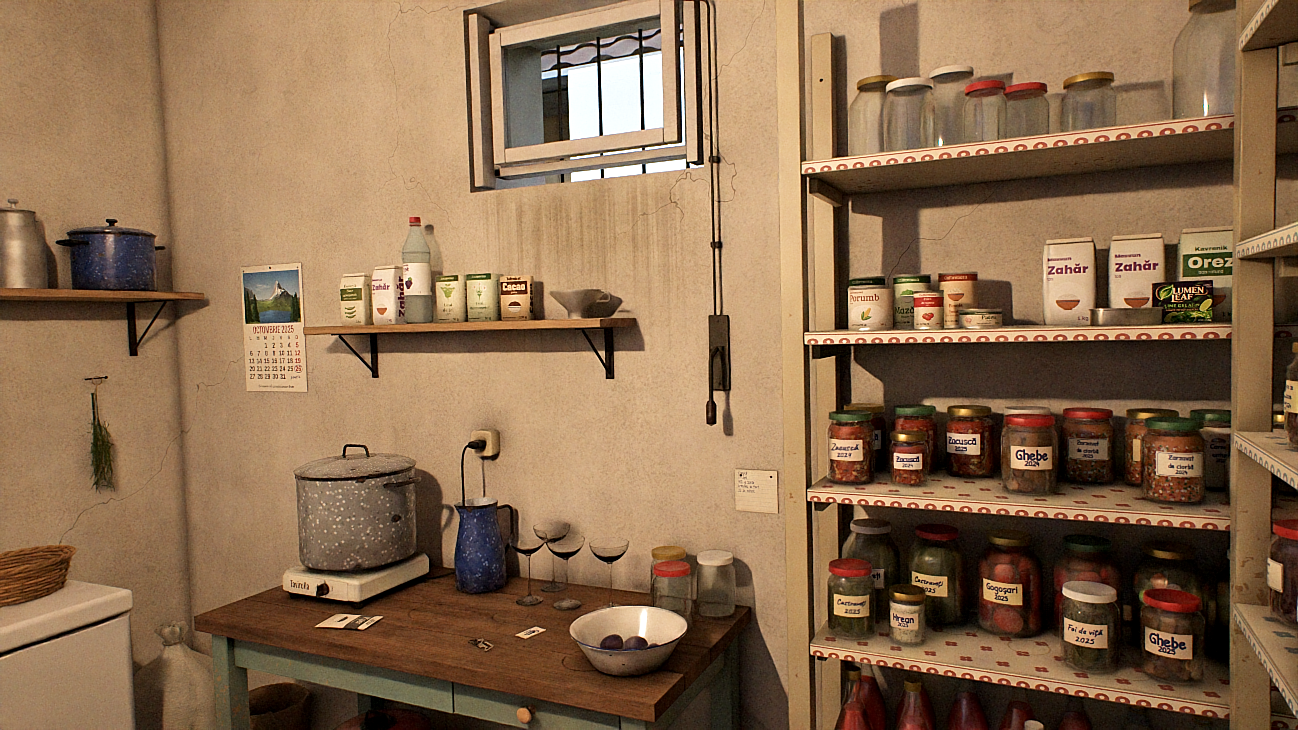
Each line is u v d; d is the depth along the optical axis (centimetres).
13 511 238.2
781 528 193.8
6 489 236.6
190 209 275.5
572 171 222.7
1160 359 159.2
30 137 242.4
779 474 193.2
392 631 187.8
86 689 199.4
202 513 281.8
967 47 170.6
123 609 206.9
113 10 264.0
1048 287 157.3
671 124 201.1
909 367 179.2
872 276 170.4
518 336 222.4
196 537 283.8
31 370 242.3
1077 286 154.6
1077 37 162.1
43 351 245.2
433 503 238.4
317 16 246.5
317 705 263.3
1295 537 113.7
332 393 252.9
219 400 274.9
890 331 149.4
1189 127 128.4
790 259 156.8
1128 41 158.5
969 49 170.5
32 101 242.9
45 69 246.1
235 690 202.8
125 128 267.1
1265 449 107.4
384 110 237.6
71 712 196.4
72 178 252.6
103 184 260.8
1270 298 121.2
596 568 216.0
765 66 189.0
